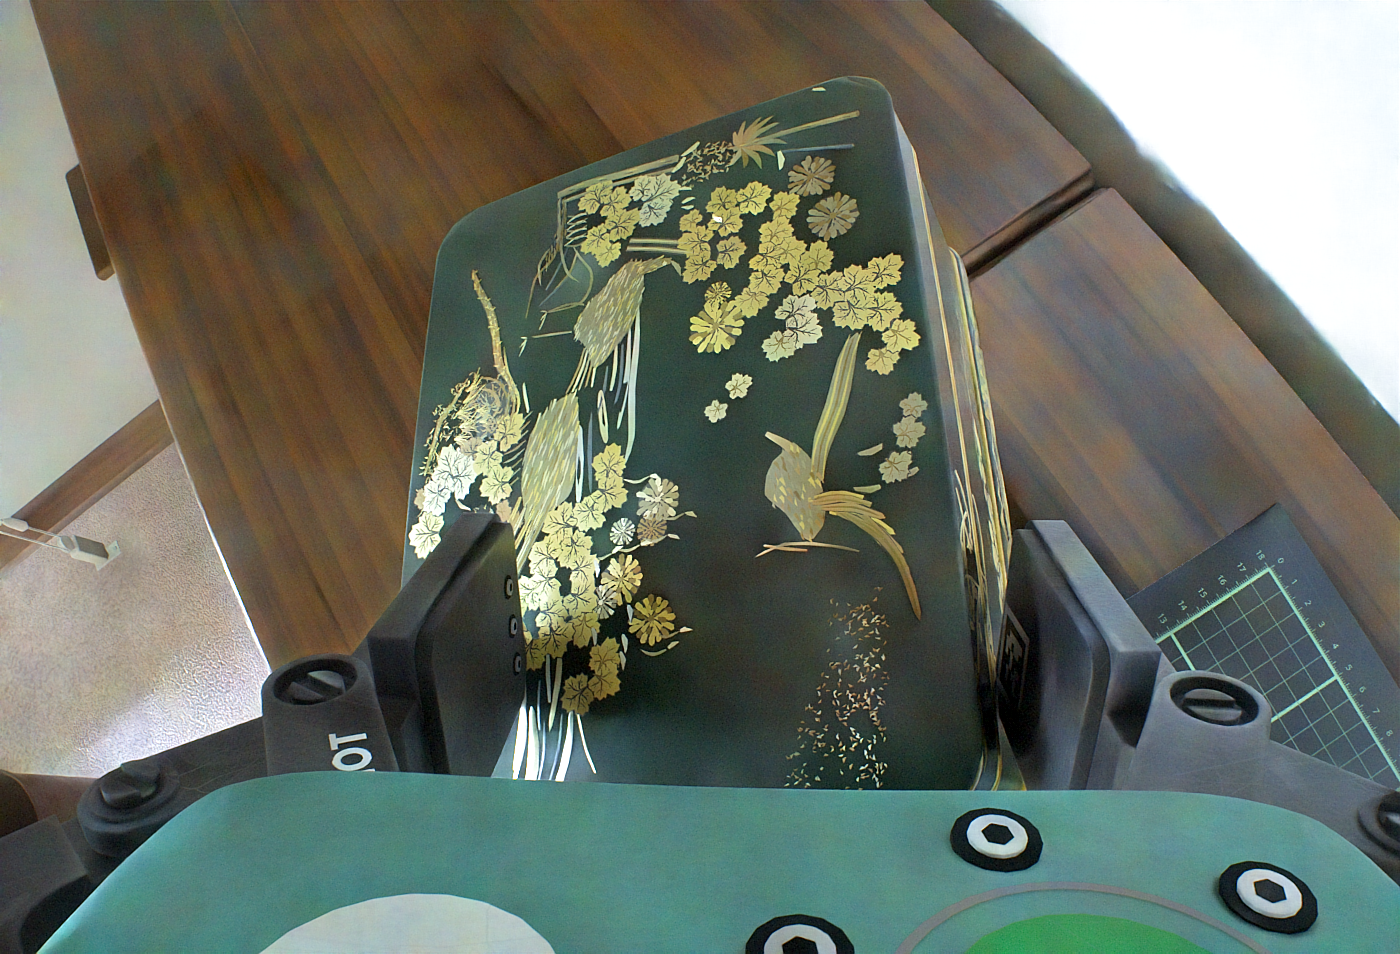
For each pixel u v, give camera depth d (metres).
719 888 0.056
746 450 0.139
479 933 0.051
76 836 0.082
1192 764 0.078
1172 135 0.386
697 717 0.129
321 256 0.454
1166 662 0.105
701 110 0.439
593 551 0.145
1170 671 0.103
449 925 0.052
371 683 0.095
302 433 0.428
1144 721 0.094
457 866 0.058
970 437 0.161
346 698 0.092
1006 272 0.391
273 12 0.514
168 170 0.493
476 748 0.117
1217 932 0.050
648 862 0.059
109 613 1.240
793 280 0.146
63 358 1.067
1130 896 0.054
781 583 0.130
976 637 0.124
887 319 0.136
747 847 0.060
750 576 0.132
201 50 0.517
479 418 0.167
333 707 0.090
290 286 0.453
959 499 0.130
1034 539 0.124
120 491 1.292
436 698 0.103
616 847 0.061
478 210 0.188
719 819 0.064
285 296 0.452
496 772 0.140
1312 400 0.401
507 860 0.059
